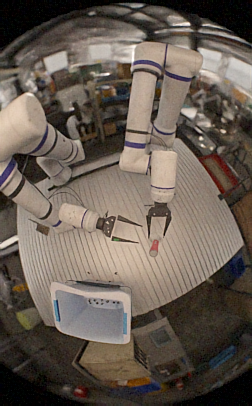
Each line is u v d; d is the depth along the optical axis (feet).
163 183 1.321
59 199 2.724
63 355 2.035
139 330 1.578
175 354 1.114
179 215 2.575
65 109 10.584
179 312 3.668
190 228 2.494
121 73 3.235
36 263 2.109
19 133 0.449
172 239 2.415
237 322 2.565
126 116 5.915
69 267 2.141
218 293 3.814
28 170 6.683
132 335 1.450
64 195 2.763
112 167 3.054
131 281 2.071
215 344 2.136
